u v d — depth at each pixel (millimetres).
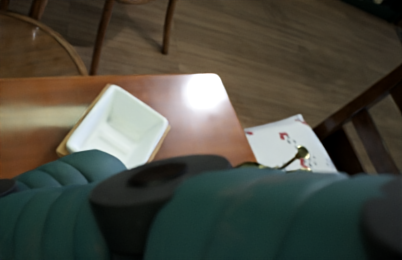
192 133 654
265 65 2069
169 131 637
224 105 715
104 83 627
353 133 2119
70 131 520
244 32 2128
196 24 1994
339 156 1228
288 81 2088
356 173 1182
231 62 1967
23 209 53
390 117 2356
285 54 2191
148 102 646
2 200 56
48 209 52
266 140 962
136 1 1475
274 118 1907
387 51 2747
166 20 1693
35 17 995
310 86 2150
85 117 526
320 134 1165
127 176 54
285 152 957
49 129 551
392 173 1018
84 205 51
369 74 2484
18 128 532
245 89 1917
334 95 2207
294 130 1035
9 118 533
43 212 52
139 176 51
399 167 2160
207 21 2041
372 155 1059
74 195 52
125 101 573
